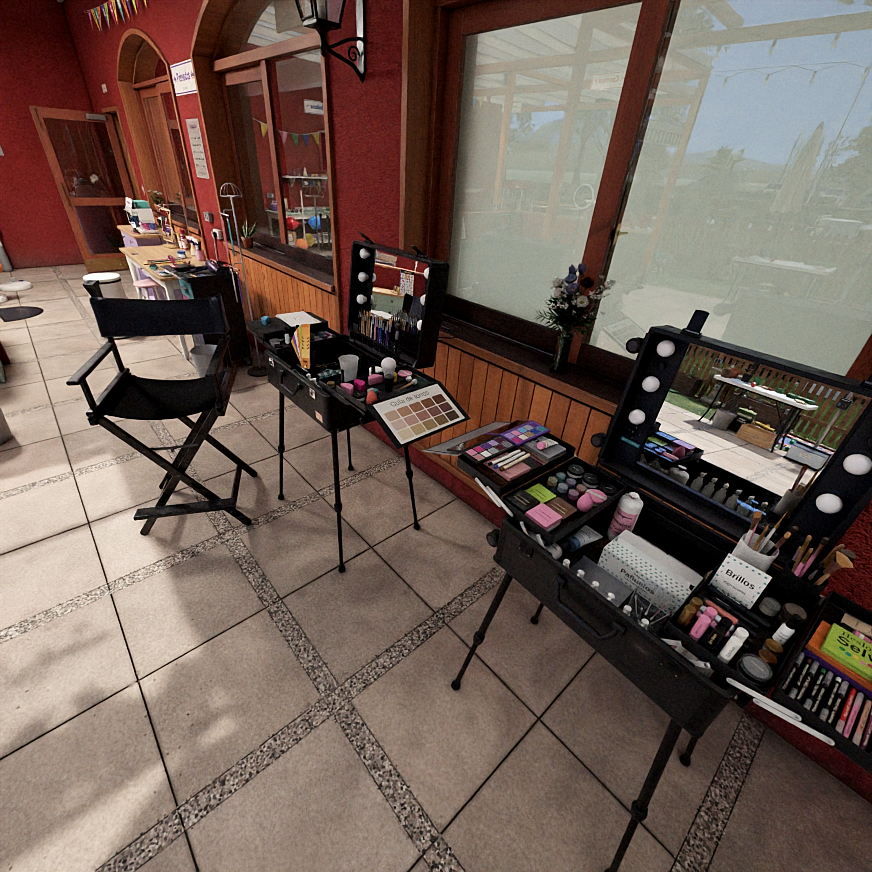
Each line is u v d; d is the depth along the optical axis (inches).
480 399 85.49
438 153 82.17
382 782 55.02
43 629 69.73
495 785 55.39
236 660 67.20
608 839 51.49
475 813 52.88
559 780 56.21
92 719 59.28
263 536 89.15
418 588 80.36
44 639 68.35
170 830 50.08
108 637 69.19
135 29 159.29
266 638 70.50
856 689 30.54
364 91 82.94
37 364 151.30
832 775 58.40
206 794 53.09
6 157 238.02
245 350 155.08
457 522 95.75
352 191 95.55
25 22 222.54
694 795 55.62
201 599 75.97
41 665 64.95
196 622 72.23
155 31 148.31
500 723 61.58
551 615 77.00
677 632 33.88
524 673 67.88
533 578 44.03
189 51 133.69
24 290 223.67
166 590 77.12
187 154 162.44
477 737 59.92
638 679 37.00
